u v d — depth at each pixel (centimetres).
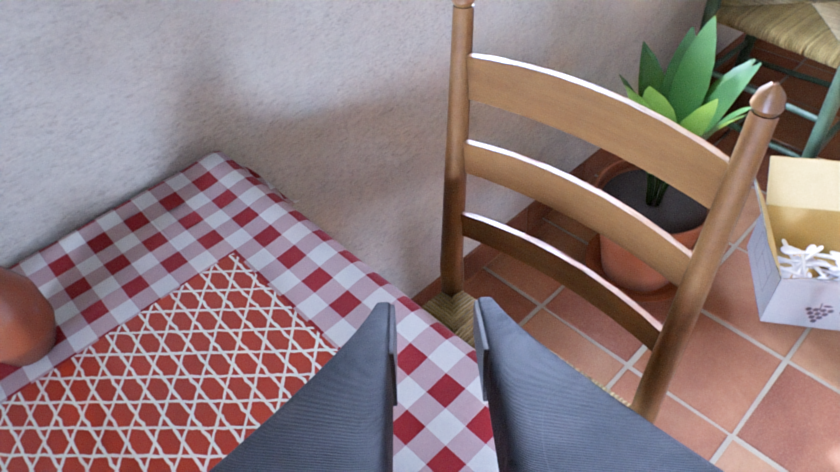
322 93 100.0
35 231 78.1
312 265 70.3
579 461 10.9
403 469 53.0
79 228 78.1
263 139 96.3
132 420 58.3
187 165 89.1
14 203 74.5
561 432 11.6
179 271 71.6
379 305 16.3
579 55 150.3
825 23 155.4
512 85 75.8
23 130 71.3
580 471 10.7
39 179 75.3
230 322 65.7
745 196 59.5
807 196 151.3
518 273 165.1
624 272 153.2
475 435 54.6
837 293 136.2
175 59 80.1
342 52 98.6
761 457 125.5
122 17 72.9
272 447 11.6
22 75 68.4
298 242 72.9
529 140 153.2
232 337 64.2
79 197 80.1
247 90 90.0
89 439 57.2
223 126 90.1
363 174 116.4
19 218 75.8
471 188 145.3
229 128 91.0
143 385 60.9
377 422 12.2
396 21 103.4
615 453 11.1
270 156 98.9
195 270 71.5
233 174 82.8
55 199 77.9
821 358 139.7
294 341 63.3
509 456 11.6
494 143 142.7
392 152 119.1
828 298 137.8
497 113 137.6
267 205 77.8
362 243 126.5
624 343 147.2
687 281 67.9
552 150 164.2
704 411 133.4
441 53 115.1
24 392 61.4
